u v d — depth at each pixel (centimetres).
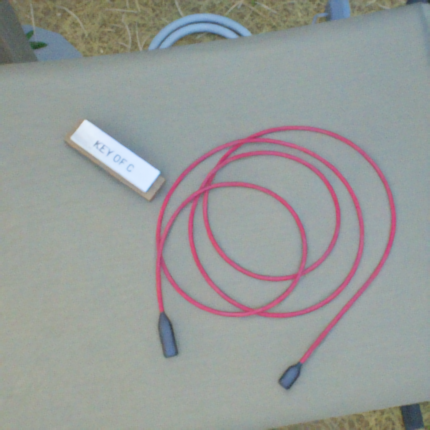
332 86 63.9
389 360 56.5
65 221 59.5
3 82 62.9
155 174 59.2
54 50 112.6
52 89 63.3
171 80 64.4
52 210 59.7
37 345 56.0
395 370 56.3
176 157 62.1
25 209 59.4
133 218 60.1
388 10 65.5
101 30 114.6
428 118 62.0
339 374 56.4
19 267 57.8
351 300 57.8
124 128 62.7
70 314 57.1
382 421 96.9
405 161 61.2
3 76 63.1
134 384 55.9
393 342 56.9
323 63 64.6
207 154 61.8
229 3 116.9
